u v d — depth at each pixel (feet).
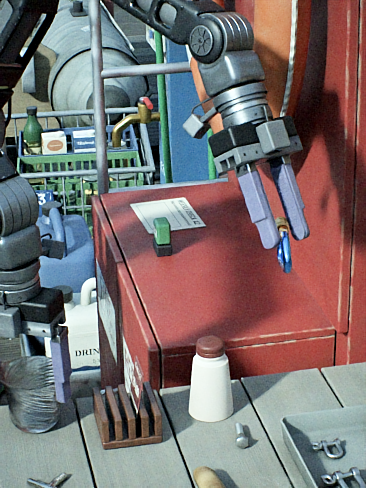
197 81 7.130
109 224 7.557
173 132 9.316
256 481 4.944
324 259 6.120
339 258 5.872
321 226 6.114
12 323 4.948
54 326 5.026
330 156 5.847
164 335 6.192
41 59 14.387
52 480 4.922
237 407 5.479
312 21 5.893
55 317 5.028
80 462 5.093
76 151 12.003
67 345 5.114
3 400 10.918
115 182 11.149
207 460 5.093
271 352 6.217
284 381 5.686
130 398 5.347
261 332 6.202
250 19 7.074
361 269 5.903
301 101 6.231
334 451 5.114
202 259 7.030
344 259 5.860
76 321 9.157
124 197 7.935
